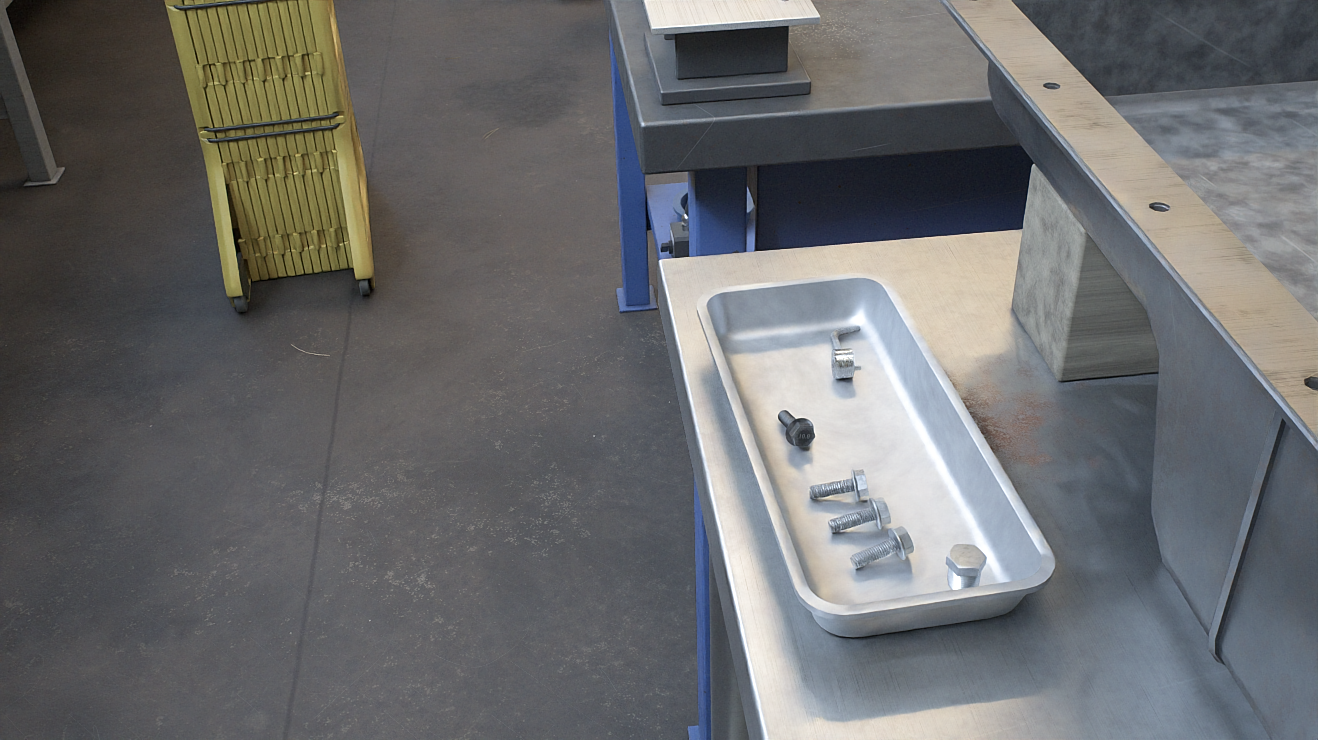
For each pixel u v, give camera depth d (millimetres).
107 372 2277
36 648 1754
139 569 1872
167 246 2633
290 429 2130
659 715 1632
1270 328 514
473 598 1806
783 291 866
